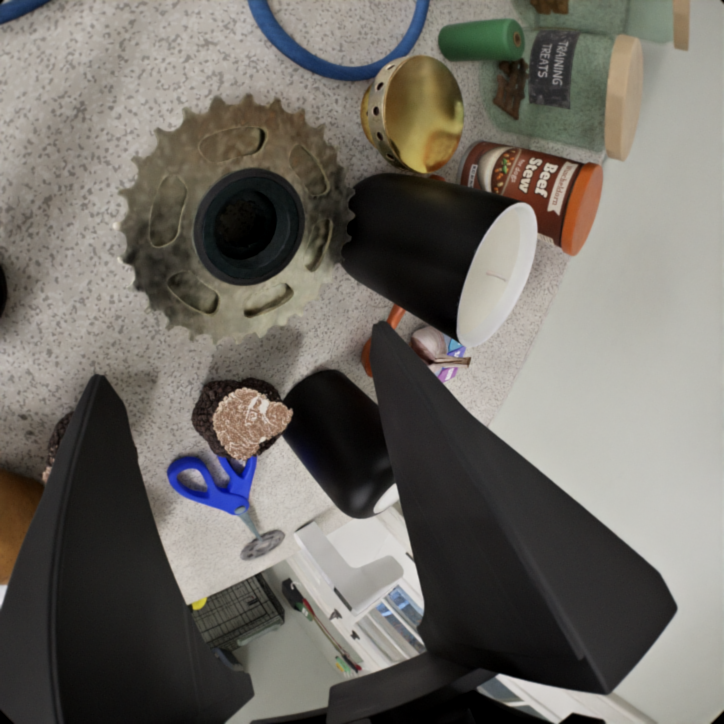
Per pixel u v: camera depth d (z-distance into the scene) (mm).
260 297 146
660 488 242
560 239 197
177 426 185
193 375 176
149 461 181
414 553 71
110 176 92
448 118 151
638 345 256
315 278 157
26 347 95
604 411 298
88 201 91
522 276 165
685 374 216
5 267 74
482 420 420
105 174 90
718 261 166
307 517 395
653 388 248
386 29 122
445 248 120
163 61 76
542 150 271
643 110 176
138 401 156
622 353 273
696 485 204
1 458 97
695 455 208
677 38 71
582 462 327
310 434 215
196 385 181
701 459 201
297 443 223
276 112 96
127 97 77
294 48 100
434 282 128
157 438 178
